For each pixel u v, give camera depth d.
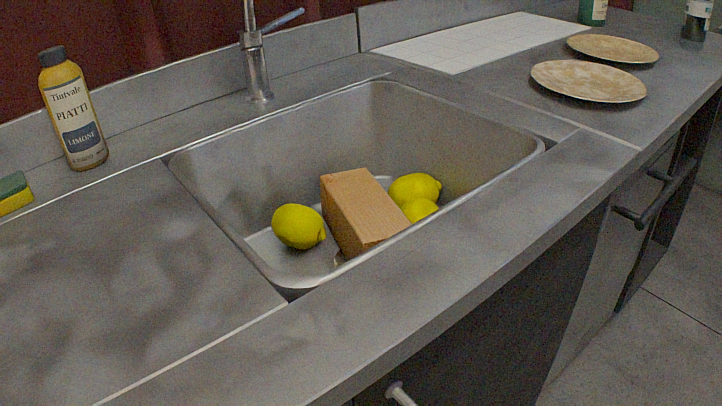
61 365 0.359
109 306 0.417
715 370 1.130
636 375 1.187
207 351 0.365
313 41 0.913
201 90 0.821
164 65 0.764
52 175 0.665
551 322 0.687
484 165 0.715
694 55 0.886
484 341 0.530
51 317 0.409
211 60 0.806
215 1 0.817
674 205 1.373
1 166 0.660
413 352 0.381
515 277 0.499
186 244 0.487
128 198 0.580
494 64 0.867
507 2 1.209
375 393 0.419
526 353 0.676
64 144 0.633
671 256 1.565
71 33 0.691
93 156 0.654
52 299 0.431
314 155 0.833
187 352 0.366
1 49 0.633
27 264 0.483
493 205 0.489
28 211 0.584
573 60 0.806
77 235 0.521
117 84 0.725
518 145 0.641
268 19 0.898
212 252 0.472
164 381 0.342
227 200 0.765
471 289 0.395
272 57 0.876
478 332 0.504
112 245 0.498
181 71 0.782
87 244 0.504
